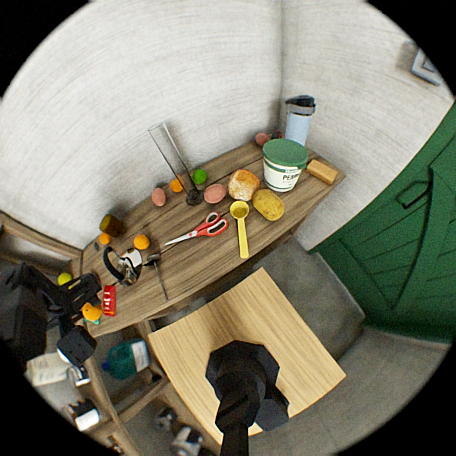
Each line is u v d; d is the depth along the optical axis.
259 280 0.361
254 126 0.540
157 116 0.320
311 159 0.472
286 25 0.173
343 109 0.277
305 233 0.935
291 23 0.157
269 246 0.931
